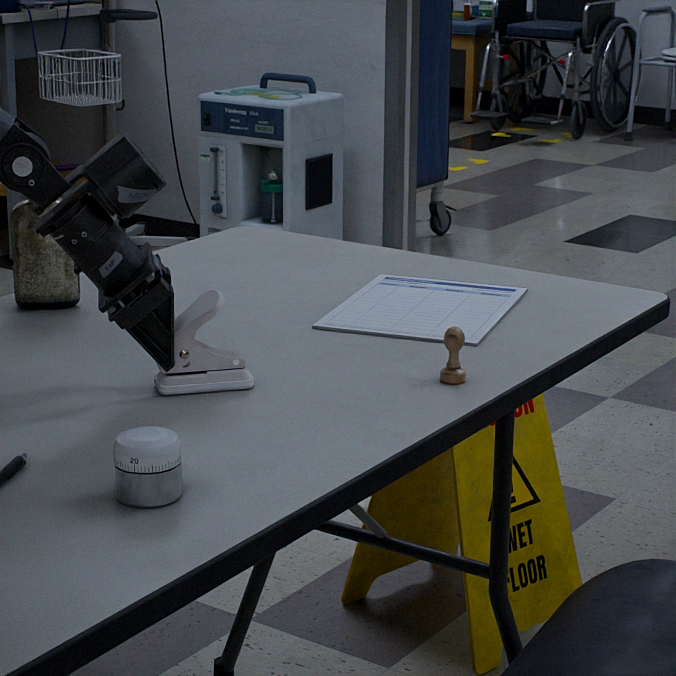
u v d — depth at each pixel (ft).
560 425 12.263
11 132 5.057
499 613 7.138
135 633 3.903
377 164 16.114
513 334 6.223
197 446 4.972
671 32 26.389
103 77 16.023
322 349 6.006
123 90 17.982
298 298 6.731
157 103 17.717
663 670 5.520
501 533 7.032
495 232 18.957
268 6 16.457
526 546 8.639
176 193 17.873
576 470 11.328
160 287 5.246
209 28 17.004
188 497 4.561
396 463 4.914
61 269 6.474
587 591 6.256
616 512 10.575
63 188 5.123
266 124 15.098
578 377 13.451
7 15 16.294
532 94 27.500
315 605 9.190
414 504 9.156
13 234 6.439
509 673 5.650
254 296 6.758
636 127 27.205
